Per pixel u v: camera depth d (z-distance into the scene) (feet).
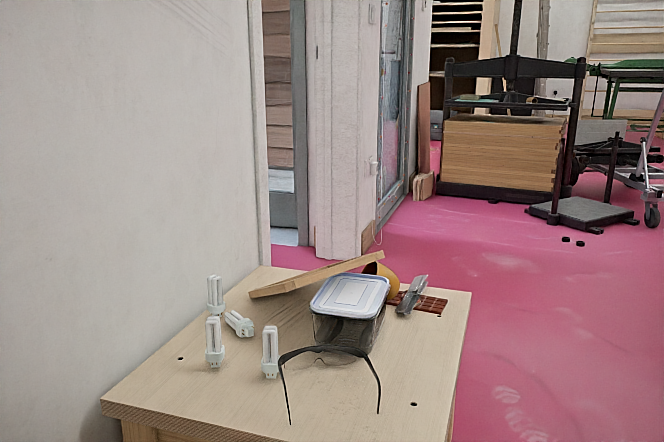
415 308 4.229
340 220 8.849
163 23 3.572
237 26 4.510
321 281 4.759
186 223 4.044
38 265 2.782
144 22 3.392
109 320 3.332
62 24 2.791
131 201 3.424
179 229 3.963
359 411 3.043
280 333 3.882
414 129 13.451
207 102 4.170
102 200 3.177
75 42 2.881
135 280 3.534
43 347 2.864
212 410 3.055
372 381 3.318
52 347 2.922
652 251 9.444
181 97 3.838
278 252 9.403
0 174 2.528
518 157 12.146
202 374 3.394
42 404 2.896
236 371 3.424
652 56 24.389
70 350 3.048
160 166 3.677
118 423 3.510
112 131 3.204
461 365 6.018
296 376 3.369
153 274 3.713
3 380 2.651
